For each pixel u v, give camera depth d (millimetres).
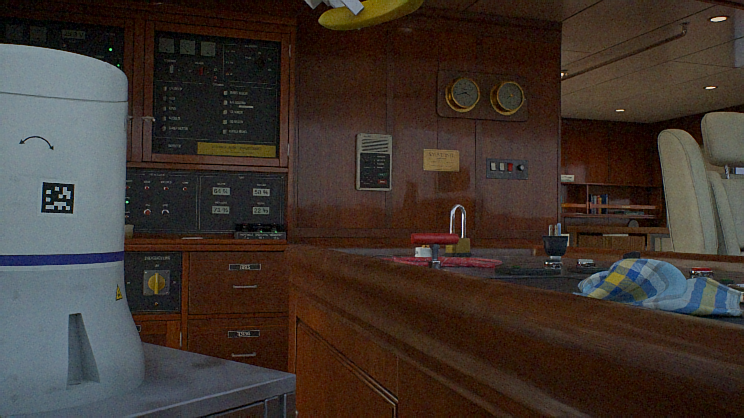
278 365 2501
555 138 3393
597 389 354
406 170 3150
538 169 3359
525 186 3335
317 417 1076
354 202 3071
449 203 3211
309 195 3010
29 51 513
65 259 525
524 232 3320
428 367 603
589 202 6253
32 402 490
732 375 256
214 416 552
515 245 1499
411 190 3155
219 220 2773
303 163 3005
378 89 3119
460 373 535
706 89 5013
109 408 505
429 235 924
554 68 3401
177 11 2687
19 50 510
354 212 3070
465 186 3238
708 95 5239
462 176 3235
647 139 6679
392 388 712
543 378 409
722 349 267
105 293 557
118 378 544
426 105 3189
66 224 526
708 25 3430
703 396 270
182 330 2403
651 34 3603
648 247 3787
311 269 1068
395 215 3128
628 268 544
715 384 264
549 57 3394
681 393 283
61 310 519
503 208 3295
